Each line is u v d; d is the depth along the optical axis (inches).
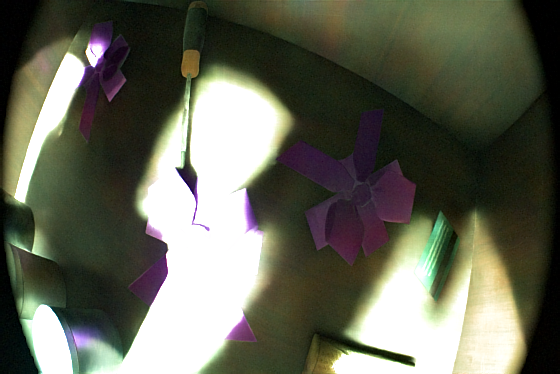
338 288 11.55
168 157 12.46
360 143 13.30
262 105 13.44
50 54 12.09
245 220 10.89
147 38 14.23
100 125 12.64
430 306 11.49
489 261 10.48
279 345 10.79
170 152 12.53
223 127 13.02
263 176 12.56
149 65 13.72
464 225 12.68
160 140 12.65
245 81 13.73
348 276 11.70
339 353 10.27
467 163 13.69
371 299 11.49
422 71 11.86
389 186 11.98
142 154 12.40
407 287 11.69
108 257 11.00
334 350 10.31
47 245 10.58
